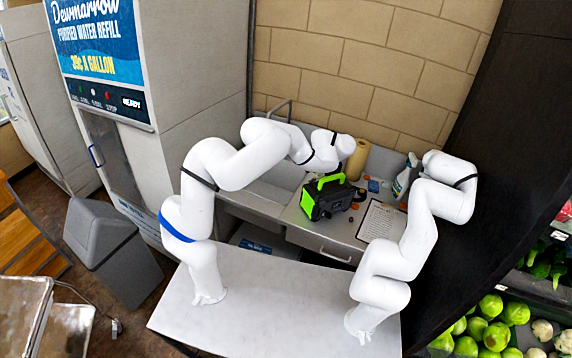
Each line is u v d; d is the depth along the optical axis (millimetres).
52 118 1534
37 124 1421
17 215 1278
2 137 1830
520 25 530
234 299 813
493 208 548
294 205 1156
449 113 1040
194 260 611
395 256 545
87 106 1040
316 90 1273
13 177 2073
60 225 1807
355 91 1189
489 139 668
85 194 2084
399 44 964
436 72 962
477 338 878
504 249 445
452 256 695
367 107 1212
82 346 869
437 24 840
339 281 914
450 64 913
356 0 922
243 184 514
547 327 836
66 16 724
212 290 749
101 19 665
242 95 1400
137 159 1090
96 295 1412
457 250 676
